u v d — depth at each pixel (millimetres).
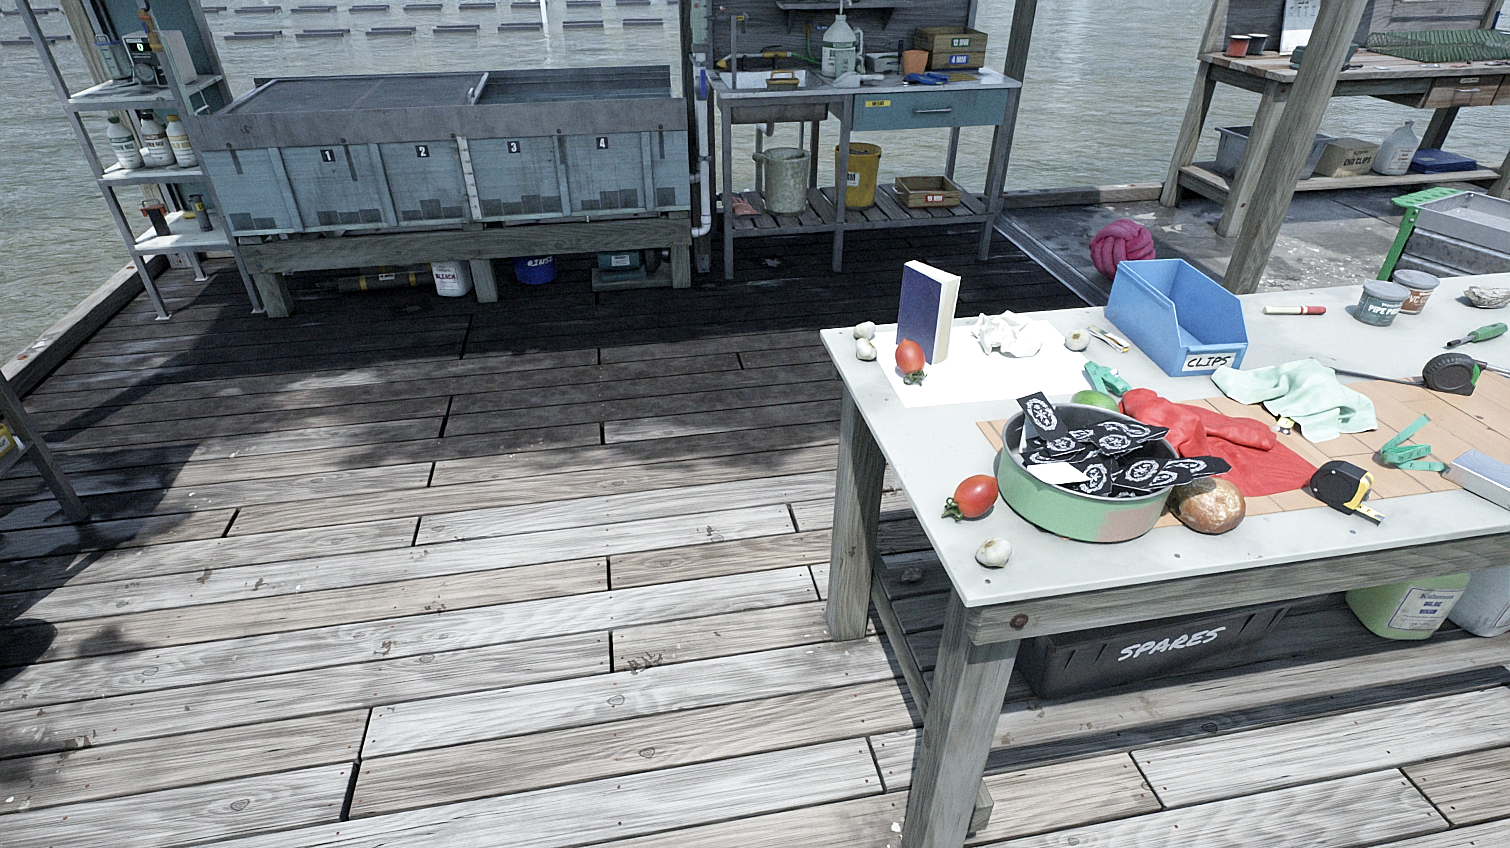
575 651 2064
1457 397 1477
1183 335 1680
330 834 1663
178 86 3196
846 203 4109
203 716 1901
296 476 2683
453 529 2460
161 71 3303
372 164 3380
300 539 2421
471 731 1867
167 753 1819
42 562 2338
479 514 2519
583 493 2608
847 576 1957
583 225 3697
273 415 2996
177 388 3158
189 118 3157
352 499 2581
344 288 3875
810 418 2981
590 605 2198
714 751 1824
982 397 1480
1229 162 4666
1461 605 1773
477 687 1971
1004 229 4667
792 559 2350
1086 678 1605
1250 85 4286
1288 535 1163
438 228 4410
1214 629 1603
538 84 4034
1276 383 1474
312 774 1776
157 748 1830
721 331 3571
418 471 2706
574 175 3554
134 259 3513
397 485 2642
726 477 2679
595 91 4070
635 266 3943
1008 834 1664
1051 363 1587
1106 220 4782
